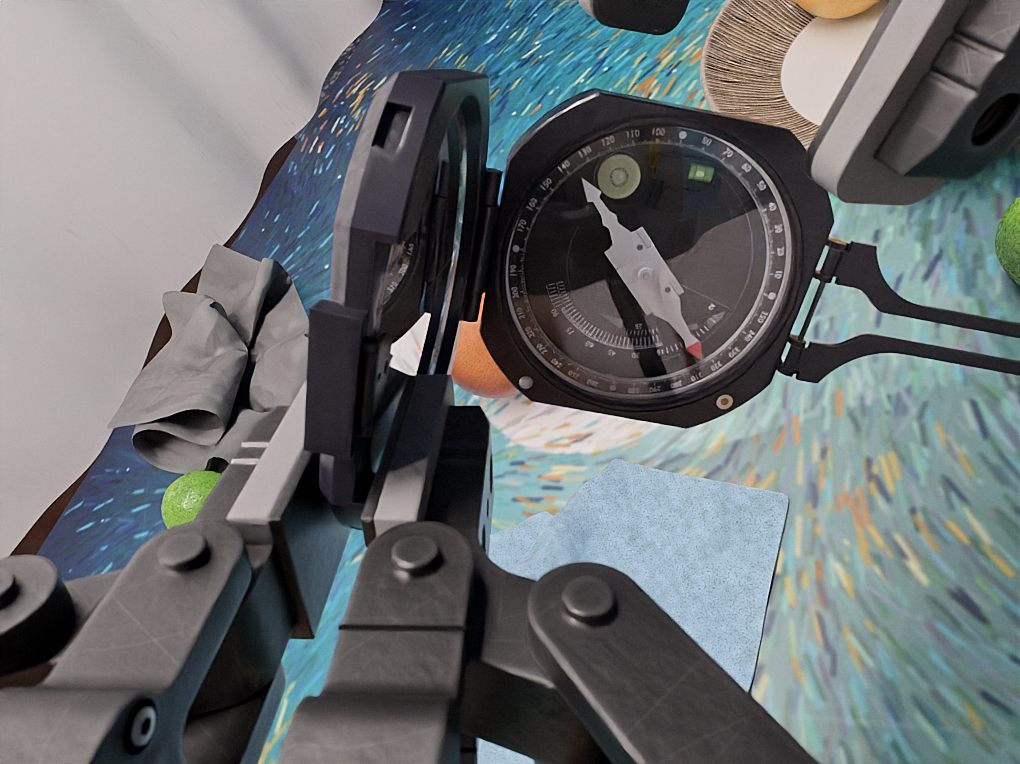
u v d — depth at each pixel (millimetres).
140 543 551
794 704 321
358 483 88
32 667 69
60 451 602
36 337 576
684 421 154
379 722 52
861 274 136
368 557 74
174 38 637
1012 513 320
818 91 474
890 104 82
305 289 616
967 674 300
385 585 71
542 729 70
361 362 77
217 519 87
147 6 612
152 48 621
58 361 592
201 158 662
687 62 551
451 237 125
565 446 434
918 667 308
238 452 100
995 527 321
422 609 68
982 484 331
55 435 595
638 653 63
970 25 76
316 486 94
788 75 491
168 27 630
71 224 604
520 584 77
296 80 731
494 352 149
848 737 307
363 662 63
